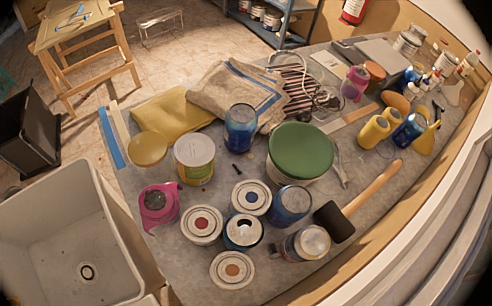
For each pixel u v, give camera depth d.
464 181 0.268
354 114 0.648
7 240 0.534
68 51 1.702
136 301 0.389
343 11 1.354
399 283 0.201
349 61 0.784
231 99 0.599
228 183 0.530
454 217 0.241
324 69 0.742
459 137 0.524
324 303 0.247
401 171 0.572
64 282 0.615
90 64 1.916
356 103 0.678
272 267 0.446
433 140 0.586
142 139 0.423
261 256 0.457
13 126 1.270
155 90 1.765
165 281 0.692
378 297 0.186
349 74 0.621
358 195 0.532
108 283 0.646
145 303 0.388
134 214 0.480
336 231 0.445
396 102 0.636
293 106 0.644
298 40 2.027
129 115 0.602
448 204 0.258
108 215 0.472
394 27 1.208
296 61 0.749
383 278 0.224
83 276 0.641
